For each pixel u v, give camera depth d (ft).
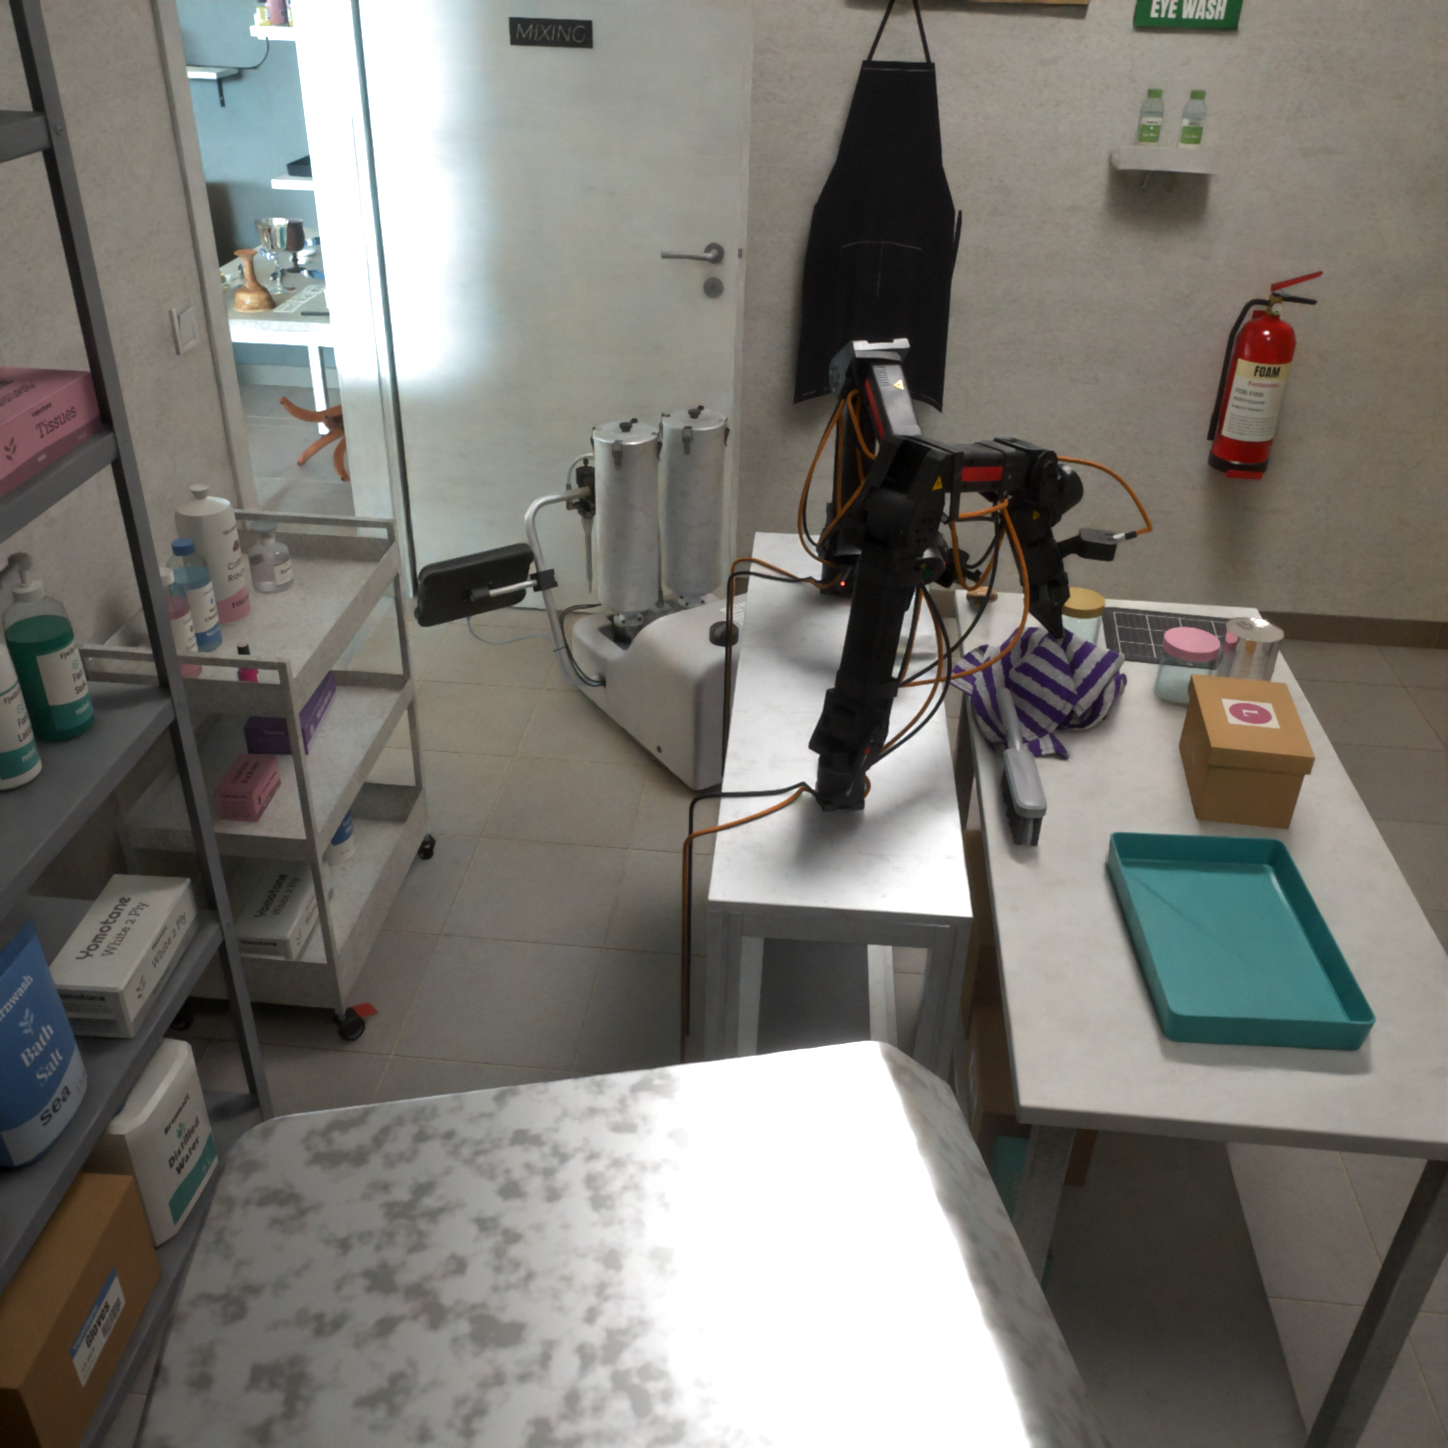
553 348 11.661
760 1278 3.139
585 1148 3.452
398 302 11.627
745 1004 7.756
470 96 10.698
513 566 10.683
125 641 7.294
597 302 11.409
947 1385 2.924
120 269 7.511
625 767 10.716
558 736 11.085
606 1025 8.266
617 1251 3.192
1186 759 5.692
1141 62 10.532
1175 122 10.727
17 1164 5.112
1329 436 11.897
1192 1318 5.729
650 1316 3.048
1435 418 11.732
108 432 5.144
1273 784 5.273
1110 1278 5.886
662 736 10.500
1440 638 12.747
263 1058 7.961
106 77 7.237
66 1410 5.389
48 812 5.030
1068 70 10.608
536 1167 3.397
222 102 16.846
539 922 9.076
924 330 11.559
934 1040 5.342
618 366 11.670
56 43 6.765
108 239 7.367
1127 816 5.416
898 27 10.563
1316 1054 4.310
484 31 10.443
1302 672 12.349
